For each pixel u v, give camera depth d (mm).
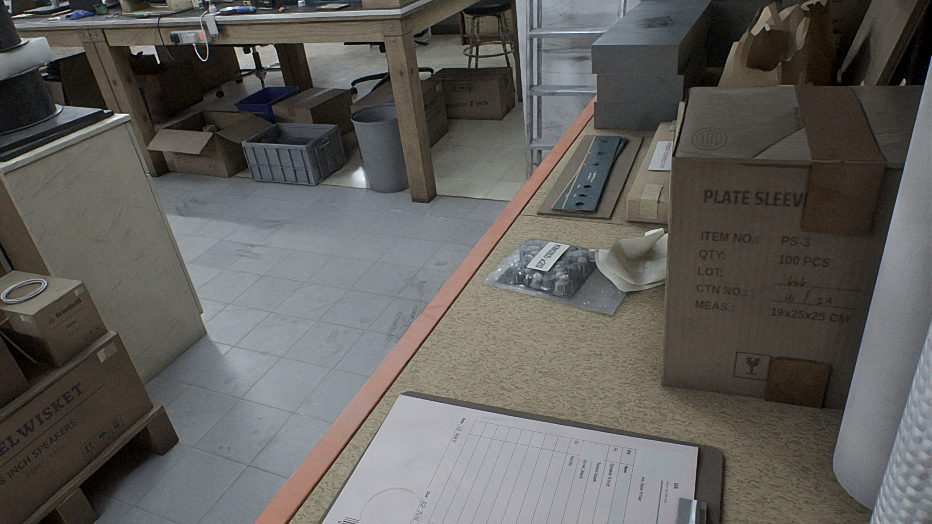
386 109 3140
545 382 684
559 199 1033
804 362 590
